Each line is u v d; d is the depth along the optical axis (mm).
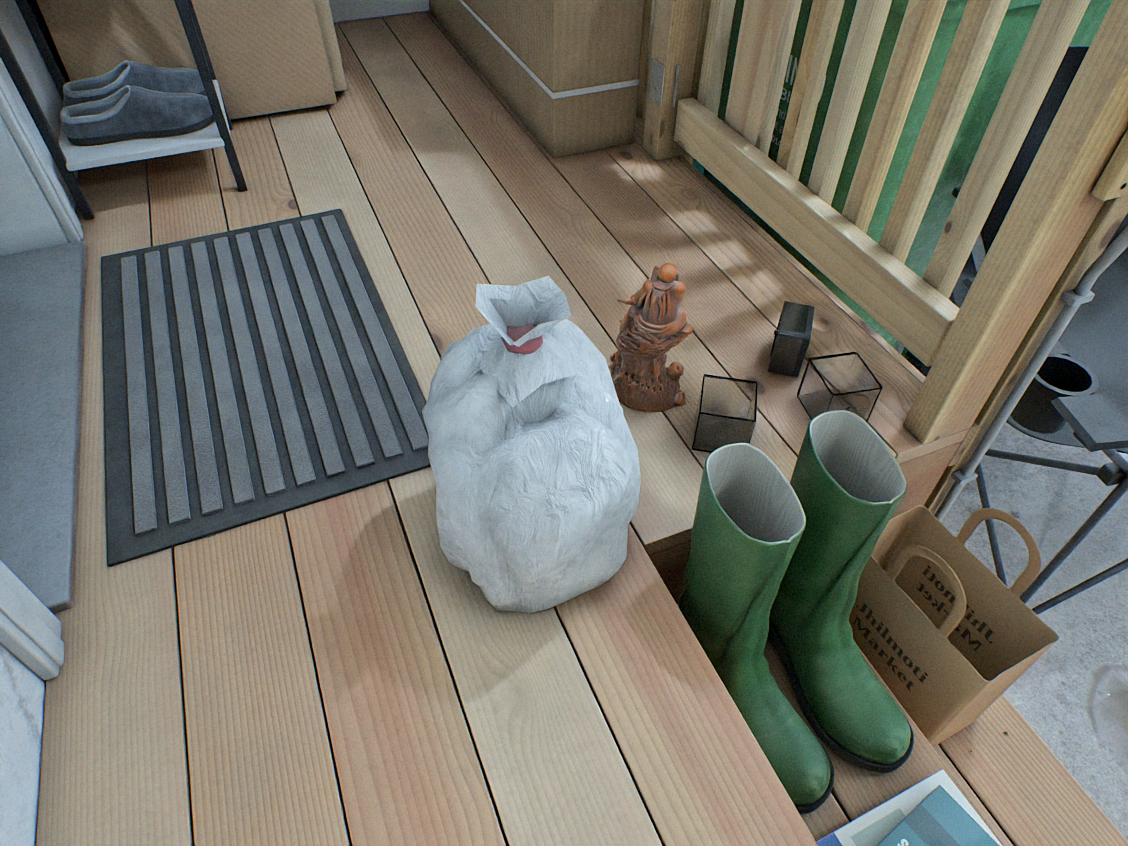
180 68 1552
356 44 2097
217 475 999
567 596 864
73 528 935
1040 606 1462
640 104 1781
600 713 793
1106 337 1564
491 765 755
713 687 814
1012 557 1612
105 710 789
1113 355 1548
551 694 806
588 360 788
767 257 1389
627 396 1097
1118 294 1589
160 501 973
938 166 1067
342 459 1026
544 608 862
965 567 1091
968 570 1087
